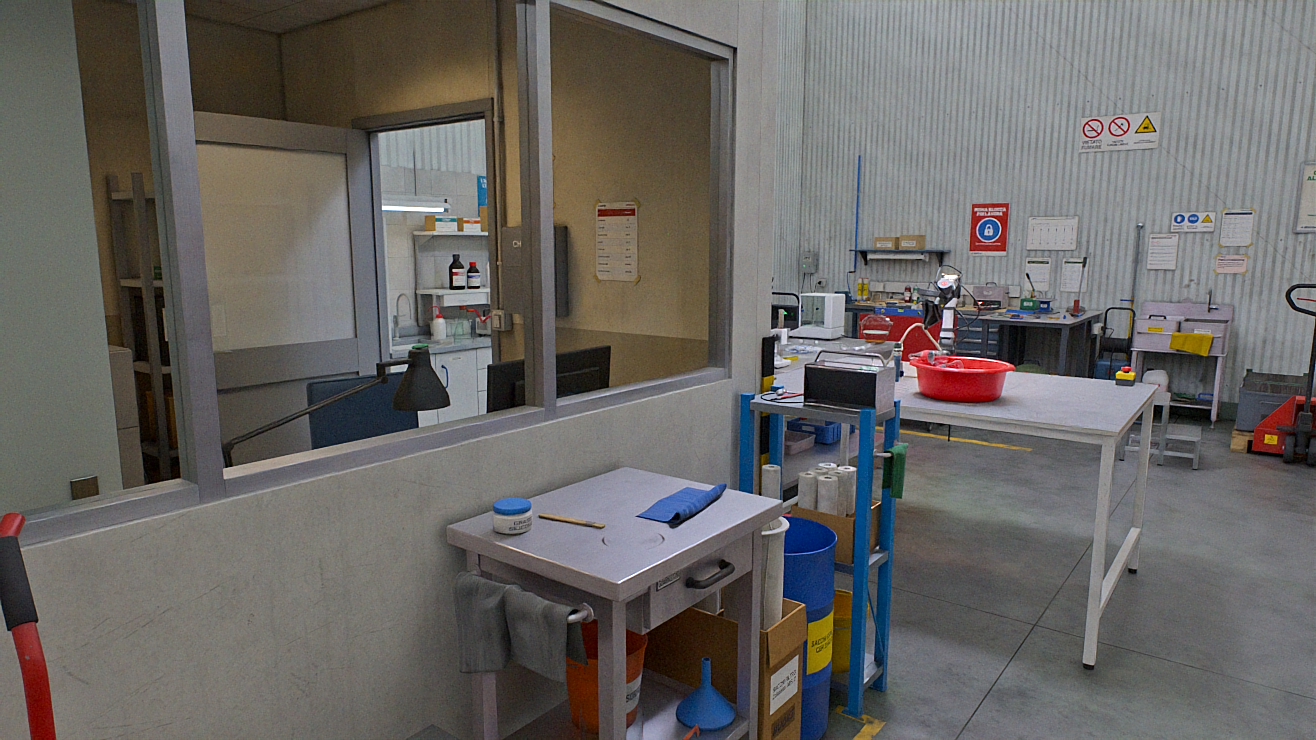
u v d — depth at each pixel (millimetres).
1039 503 4777
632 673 1983
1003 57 7726
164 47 1313
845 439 4555
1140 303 7286
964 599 3493
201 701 1447
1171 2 6876
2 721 1217
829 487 2606
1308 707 2687
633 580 1549
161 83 1317
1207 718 2624
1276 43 6494
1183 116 6930
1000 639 3143
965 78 7953
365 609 1695
